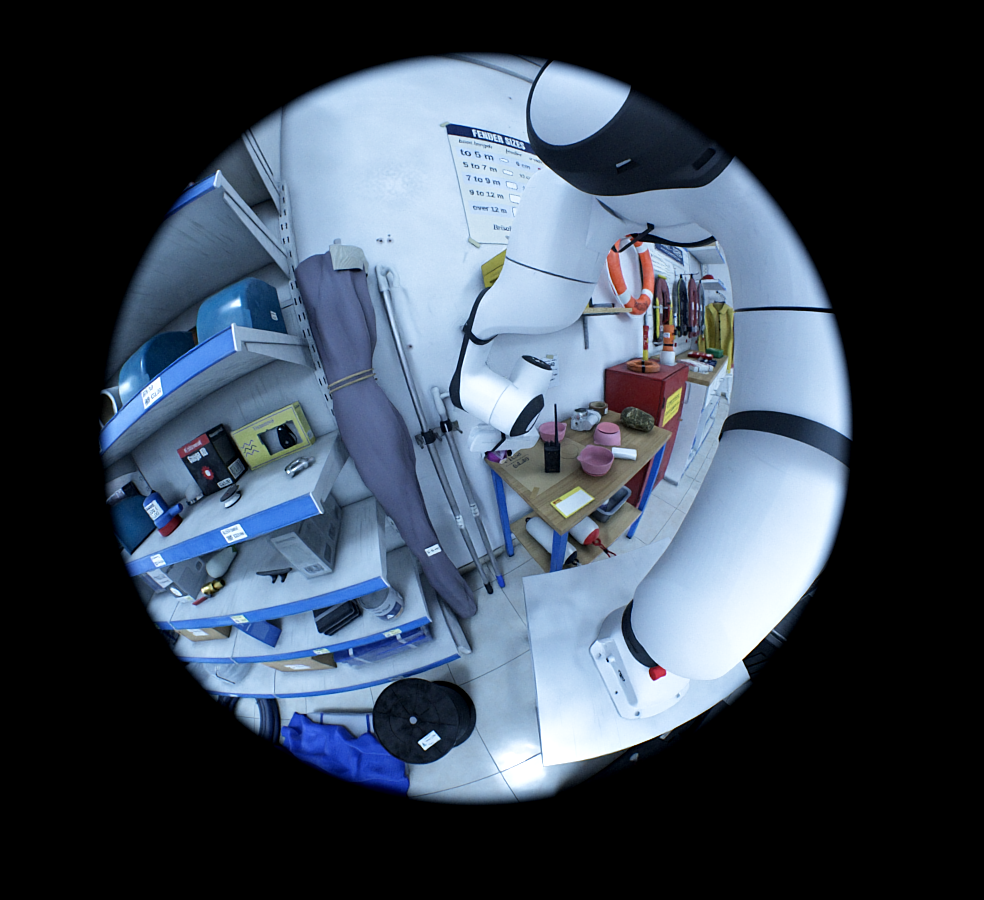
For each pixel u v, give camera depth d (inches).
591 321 37.46
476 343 11.94
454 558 42.93
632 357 47.98
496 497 39.50
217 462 13.38
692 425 42.62
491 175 19.95
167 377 4.79
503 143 17.58
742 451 2.75
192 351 5.51
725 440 3.50
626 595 12.27
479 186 20.27
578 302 7.34
